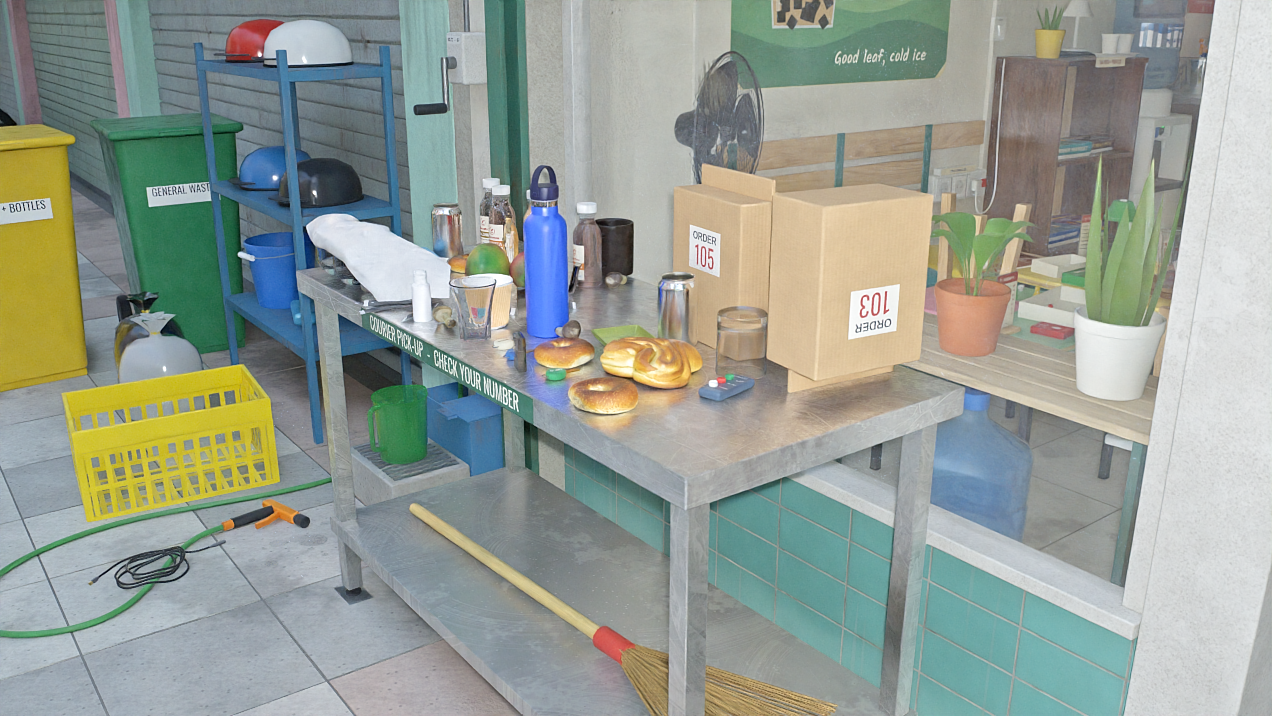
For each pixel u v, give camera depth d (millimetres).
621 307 2035
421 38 3071
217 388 3329
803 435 1441
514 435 2697
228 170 4105
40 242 3797
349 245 2088
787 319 1572
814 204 1479
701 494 1337
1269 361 1444
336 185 3362
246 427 3050
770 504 2350
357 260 2073
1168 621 1638
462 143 2992
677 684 1462
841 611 2232
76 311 3946
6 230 3714
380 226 2108
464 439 2956
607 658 1959
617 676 1907
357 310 2070
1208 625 1586
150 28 5825
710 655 1968
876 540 2112
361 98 3728
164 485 2978
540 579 2227
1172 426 1598
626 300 2082
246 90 4716
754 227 1682
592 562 2295
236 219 4185
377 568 2303
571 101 2707
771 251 1581
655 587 2197
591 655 1968
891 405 1546
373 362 4080
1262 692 1617
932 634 2039
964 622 1970
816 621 2301
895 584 1727
